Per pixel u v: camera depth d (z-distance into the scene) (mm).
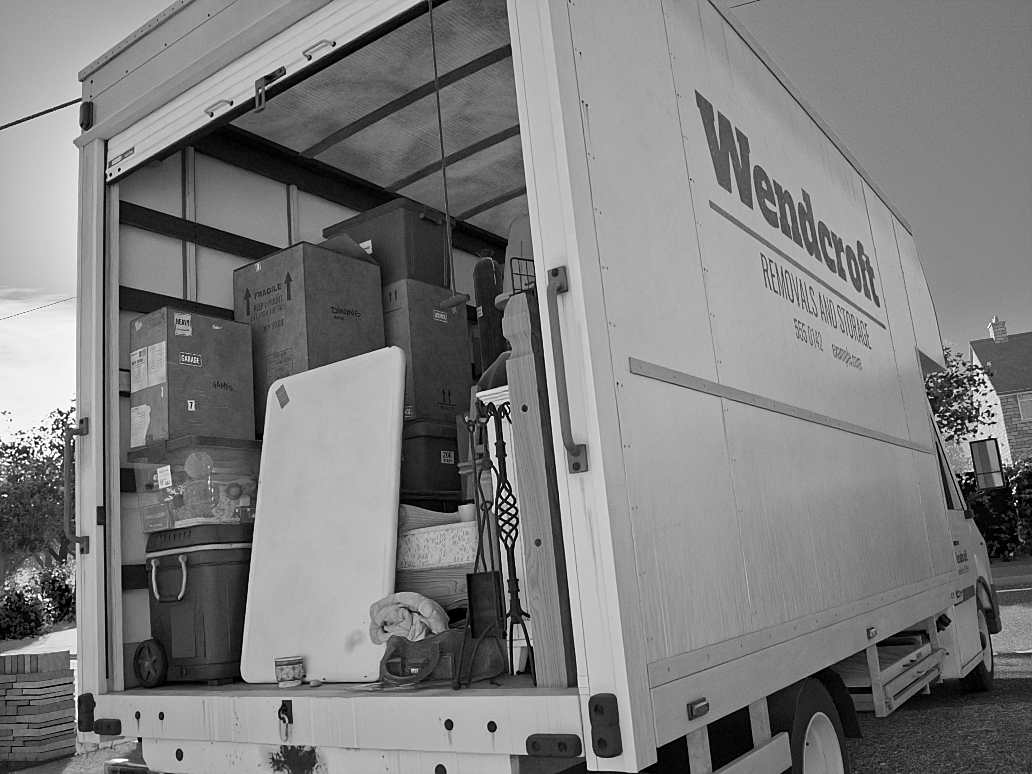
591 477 2064
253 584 3147
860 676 3856
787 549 2961
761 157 3614
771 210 3576
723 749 2994
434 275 4357
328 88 3945
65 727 7609
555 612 2208
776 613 2770
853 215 4863
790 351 3412
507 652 2660
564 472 2106
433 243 4380
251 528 3274
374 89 3998
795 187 3961
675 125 2879
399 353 3047
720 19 3541
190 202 3906
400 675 2540
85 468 3287
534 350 2359
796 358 3458
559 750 1993
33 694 7452
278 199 4378
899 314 5397
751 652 2535
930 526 4955
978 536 6891
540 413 2304
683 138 2906
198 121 3198
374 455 2975
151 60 3353
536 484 2282
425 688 2438
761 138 3671
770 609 2735
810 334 3686
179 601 3131
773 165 3737
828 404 3704
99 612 3154
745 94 3611
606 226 2318
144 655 3251
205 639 3071
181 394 3362
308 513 3083
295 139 4317
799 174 4067
